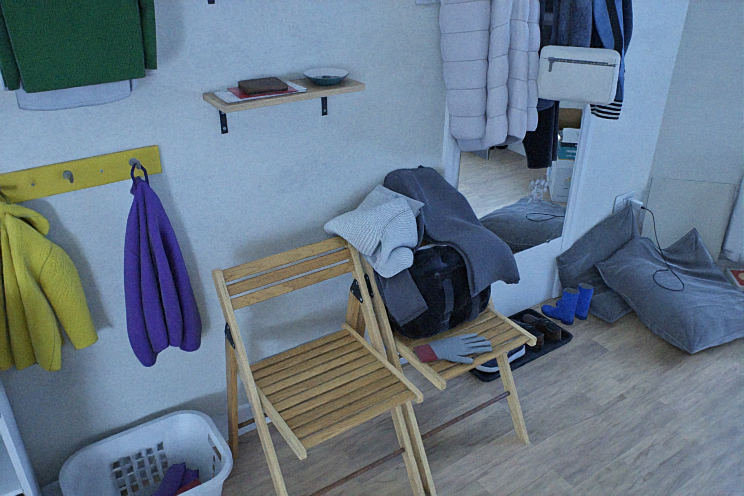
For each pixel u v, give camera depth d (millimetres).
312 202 2003
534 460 2137
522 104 1944
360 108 1958
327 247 1877
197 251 1840
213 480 1740
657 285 2767
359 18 1826
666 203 3114
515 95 1943
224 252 1894
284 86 1638
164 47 1551
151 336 1763
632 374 2536
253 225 1913
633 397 2417
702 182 3045
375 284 1943
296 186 1943
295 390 1771
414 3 1911
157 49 1543
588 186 2833
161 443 2041
